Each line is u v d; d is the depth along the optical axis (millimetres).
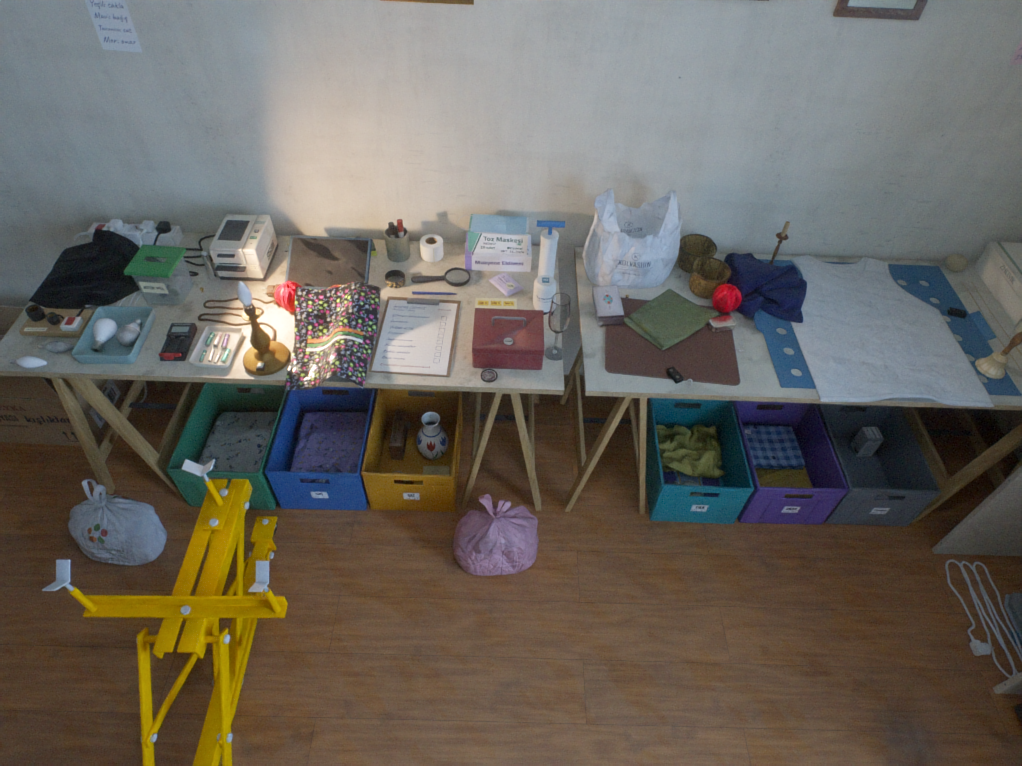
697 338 2044
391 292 2138
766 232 2294
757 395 1904
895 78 1896
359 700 2033
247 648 1947
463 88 1933
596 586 2304
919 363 2000
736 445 2469
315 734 1967
